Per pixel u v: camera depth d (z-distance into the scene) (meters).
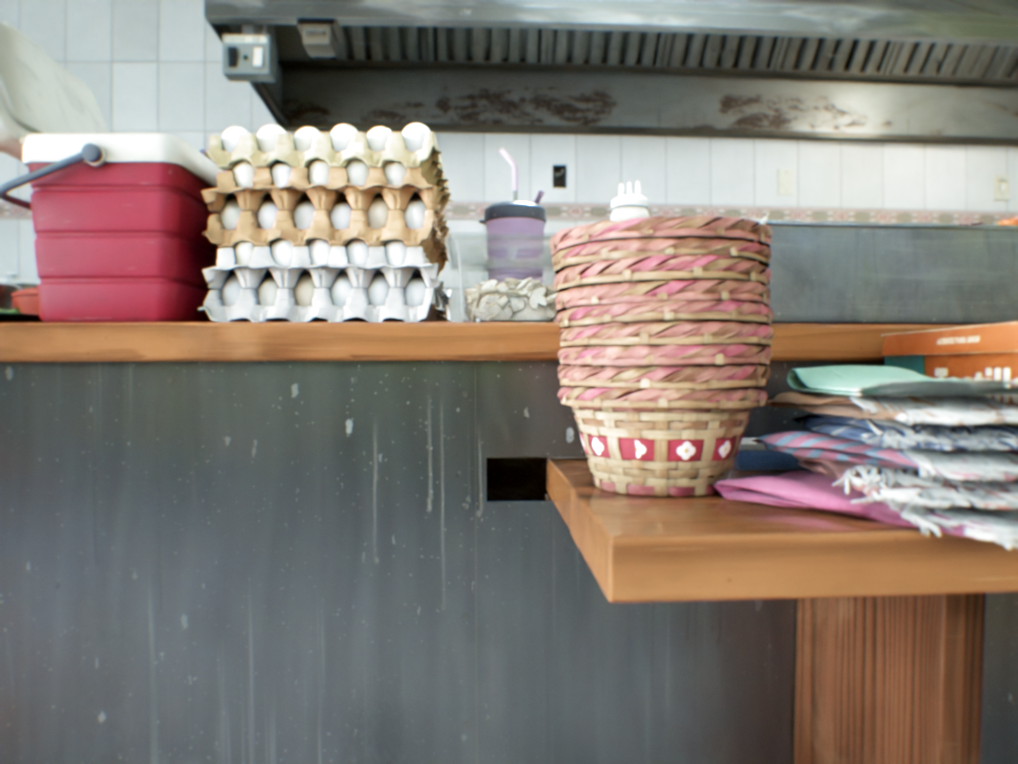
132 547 0.829
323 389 0.836
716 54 2.975
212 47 2.973
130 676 0.832
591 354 0.599
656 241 0.568
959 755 0.595
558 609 0.857
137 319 0.861
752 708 0.873
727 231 0.573
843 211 3.130
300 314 0.900
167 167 0.851
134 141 0.842
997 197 3.158
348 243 0.897
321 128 2.963
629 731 0.865
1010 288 0.867
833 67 3.032
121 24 2.950
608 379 0.600
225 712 0.839
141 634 0.831
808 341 0.835
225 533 0.834
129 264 0.854
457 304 3.052
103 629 0.829
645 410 0.587
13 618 0.823
